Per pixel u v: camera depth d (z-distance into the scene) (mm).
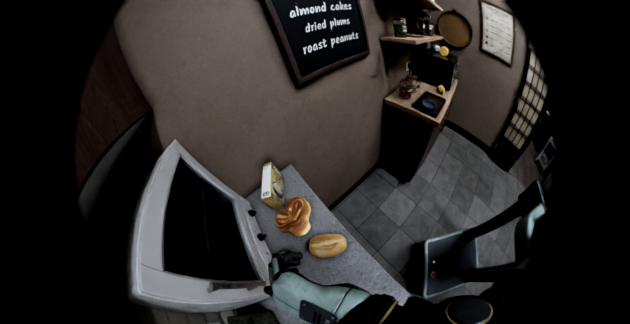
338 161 950
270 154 608
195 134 370
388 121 986
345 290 85
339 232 423
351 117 794
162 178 176
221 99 376
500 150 646
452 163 1139
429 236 833
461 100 1041
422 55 752
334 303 74
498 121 599
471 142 1140
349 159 1024
